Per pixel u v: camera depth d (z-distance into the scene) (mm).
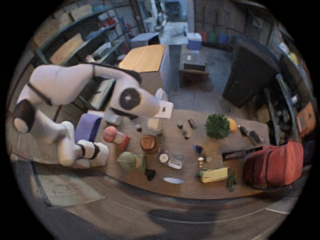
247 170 395
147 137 552
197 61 1235
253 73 700
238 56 702
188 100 1648
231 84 1173
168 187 506
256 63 564
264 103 1058
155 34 1389
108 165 609
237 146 523
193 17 1601
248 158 438
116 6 920
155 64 991
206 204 369
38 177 87
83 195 203
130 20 1666
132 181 547
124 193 384
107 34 1269
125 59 1180
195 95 1669
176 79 1890
